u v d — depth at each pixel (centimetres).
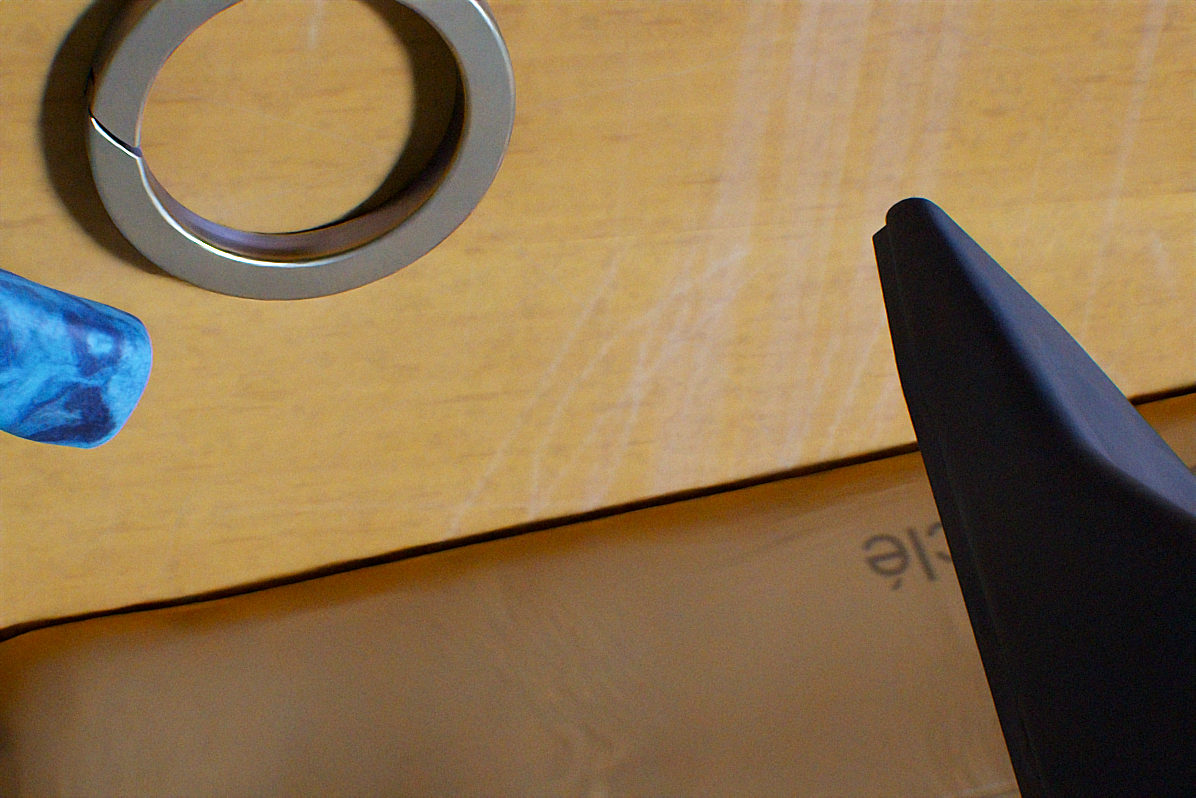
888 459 35.0
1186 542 11.0
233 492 33.1
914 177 32.6
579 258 32.2
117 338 30.5
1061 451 12.1
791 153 32.0
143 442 32.3
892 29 31.3
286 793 31.5
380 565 34.1
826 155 32.2
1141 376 35.4
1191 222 34.0
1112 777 10.5
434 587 33.5
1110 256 34.1
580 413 33.6
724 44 30.9
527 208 31.6
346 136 30.5
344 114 30.3
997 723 31.7
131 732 32.0
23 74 29.1
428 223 30.7
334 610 33.3
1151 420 35.0
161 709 32.3
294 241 30.9
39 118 29.5
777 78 31.4
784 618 32.9
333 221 31.1
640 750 31.7
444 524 34.1
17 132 29.5
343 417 32.8
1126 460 13.5
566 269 32.3
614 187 31.7
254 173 30.5
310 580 34.0
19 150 29.7
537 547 33.9
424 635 32.9
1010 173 32.9
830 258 33.1
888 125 32.1
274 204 30.8
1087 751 10.7
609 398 33.6
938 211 14.4
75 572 33.3
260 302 31.6
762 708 32.0
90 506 32.7
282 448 32.9
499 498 34.1
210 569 33.7
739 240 32.6
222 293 30.7
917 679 32.2
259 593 33.9
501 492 34.1
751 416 34.3
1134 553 11.2
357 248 30.8
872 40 31.3
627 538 33.9
